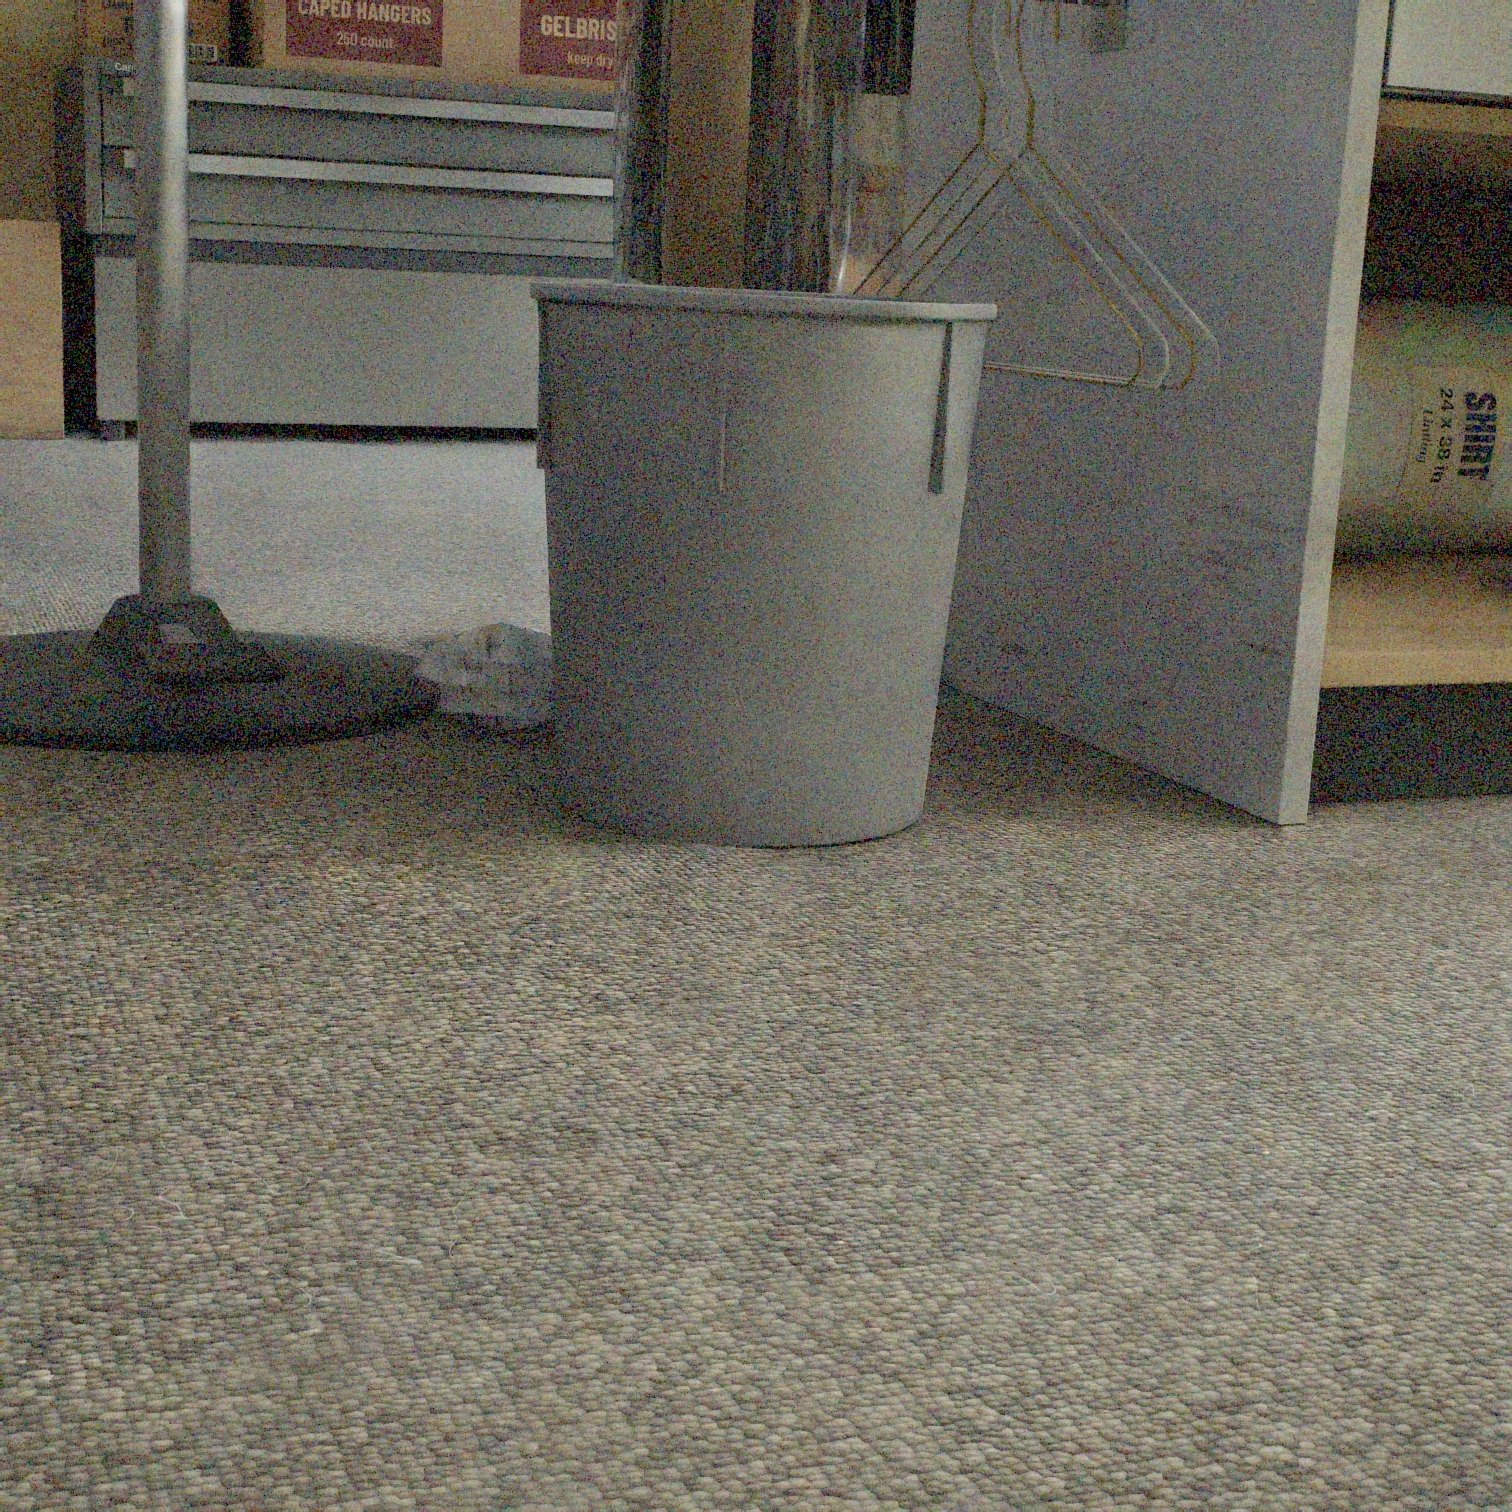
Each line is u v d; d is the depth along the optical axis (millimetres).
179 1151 721
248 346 3244
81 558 2033
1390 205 1774
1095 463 1397
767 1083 806
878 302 1065
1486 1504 547
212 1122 746
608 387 1093
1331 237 1166
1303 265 1189
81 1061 796
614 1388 583
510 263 3352
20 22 3503
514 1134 748
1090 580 1407
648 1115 771
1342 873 1137
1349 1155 764
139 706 1317
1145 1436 571
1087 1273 664
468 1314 620
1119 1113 793
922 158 1608
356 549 2182
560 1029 852
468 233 3310
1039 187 1316
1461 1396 600
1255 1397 594
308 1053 814
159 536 1414
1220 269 1262
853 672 1119
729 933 985
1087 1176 736
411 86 3236
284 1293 627
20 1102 756
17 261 3120
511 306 3368
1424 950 1009
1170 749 1327
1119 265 1362
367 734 1351
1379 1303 653
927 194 1603
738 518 1084
